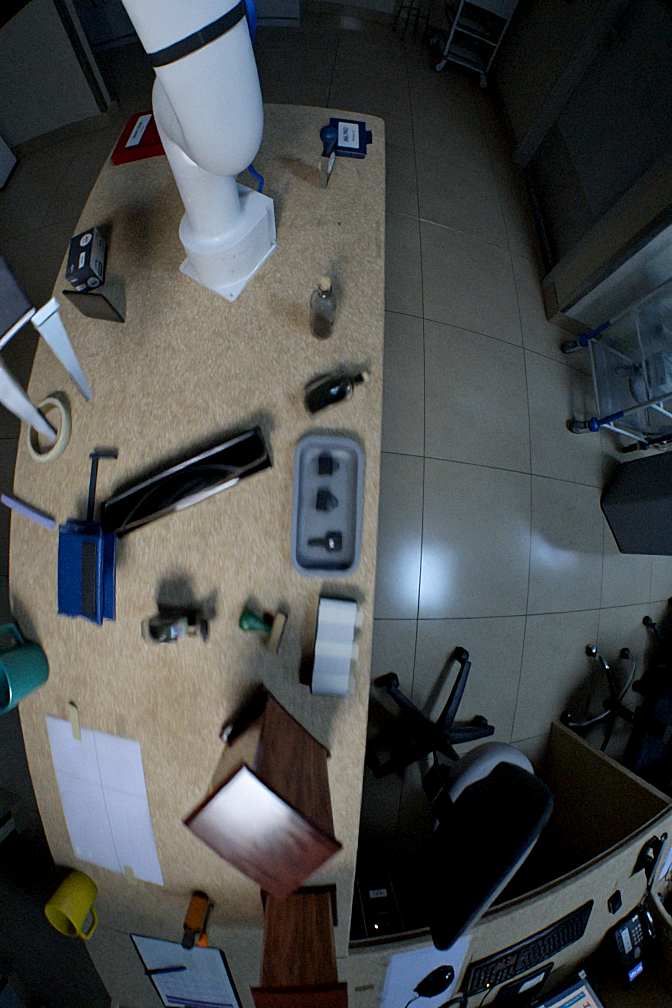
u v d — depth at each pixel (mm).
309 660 428
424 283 1315
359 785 431
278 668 422
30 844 918
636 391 1223
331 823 277
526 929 471
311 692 404
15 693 284
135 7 60
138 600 397
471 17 1092
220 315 425
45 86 671
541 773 1329
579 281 1141
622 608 1432
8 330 165
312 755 369
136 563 398
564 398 1406
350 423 446
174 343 414
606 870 511
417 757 1101
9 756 944
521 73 1130
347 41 1355
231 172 213
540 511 1355
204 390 419
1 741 940
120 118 1107
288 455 433
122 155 383
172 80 112
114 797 372
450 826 560
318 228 451
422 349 1298
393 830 1211
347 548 437
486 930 455
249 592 420
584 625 1382
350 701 433
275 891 238
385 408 1264
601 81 692
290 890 240
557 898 485
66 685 371
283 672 422
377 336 457
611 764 920
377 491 449
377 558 1240
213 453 378
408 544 1258
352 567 420
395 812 1215
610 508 1355
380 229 466
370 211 465
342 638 410
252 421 428
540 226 1459
